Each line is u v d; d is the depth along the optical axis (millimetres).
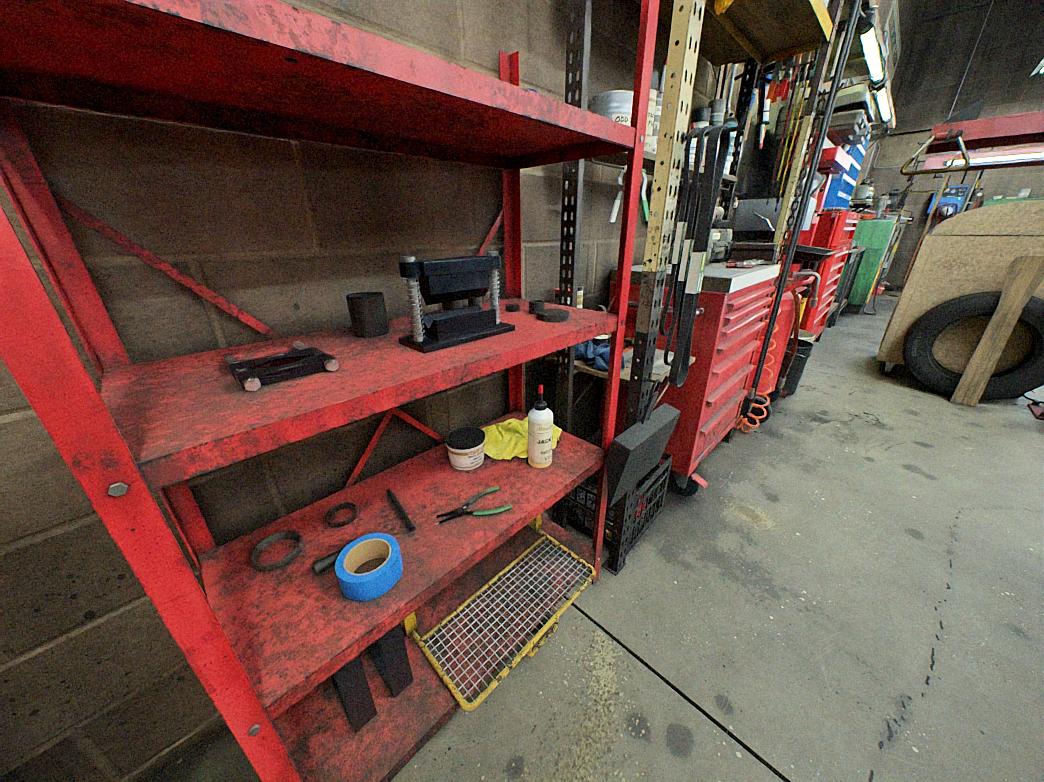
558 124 578
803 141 1477
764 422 2262
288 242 709
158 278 597
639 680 972
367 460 963
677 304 882
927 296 2625
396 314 908
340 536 768
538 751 842
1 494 542
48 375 279
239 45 387
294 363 535
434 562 706
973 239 2409
